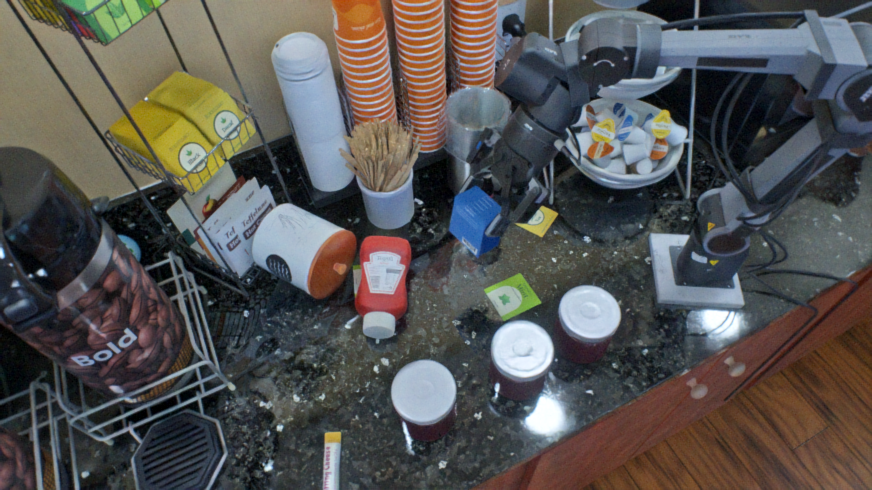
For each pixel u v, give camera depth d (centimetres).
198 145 74.8
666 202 102.5
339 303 93.2
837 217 98.8
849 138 62.0
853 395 168.1
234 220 88.5
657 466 159.3
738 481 155.8
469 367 85.6
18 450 65.6
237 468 78.3
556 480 114.6
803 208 100.3
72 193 56.7
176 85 77.8
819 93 57.9
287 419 82.1
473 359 86.4
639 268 94.5
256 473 77.8
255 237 89.1
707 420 166.2
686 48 59.4
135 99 84.8
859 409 165.5
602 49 59.7
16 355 90.0
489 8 88.9
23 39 71.6
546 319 89.8
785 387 170.8
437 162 110.8
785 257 81.1
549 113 67.8
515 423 80.3
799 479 155.1
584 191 104.9
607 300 80.8
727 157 70.1
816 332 136.9
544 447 78.3
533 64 64.0
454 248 98.6
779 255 94.7
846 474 155.1
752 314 88.5
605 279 93.6
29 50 72.9
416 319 90.8
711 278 90.1
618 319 78.9
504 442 78.8
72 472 78.8
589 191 104.8
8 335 92.3
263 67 90.8
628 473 158.8
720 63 59.5
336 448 77.6
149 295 70.1
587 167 95.3
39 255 53.0
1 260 48.7
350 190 104.0
